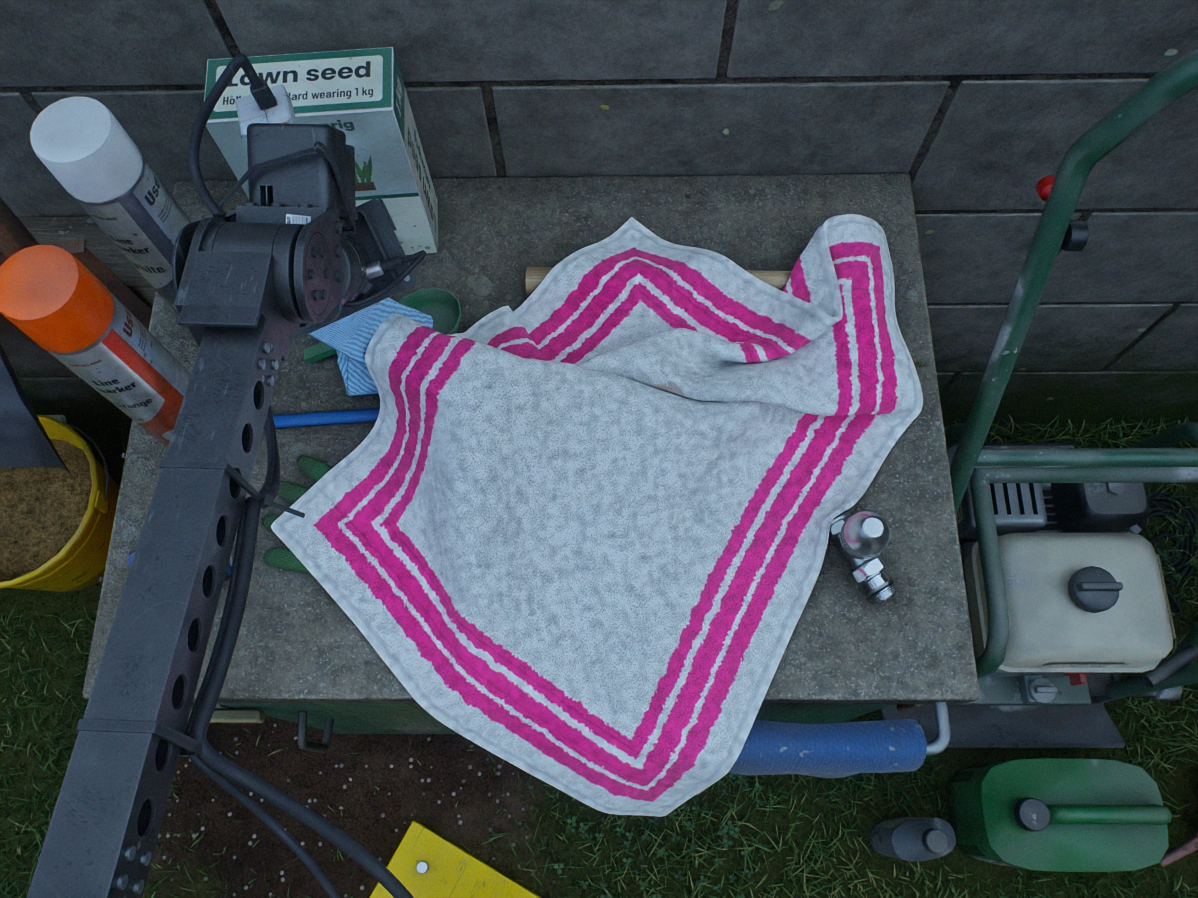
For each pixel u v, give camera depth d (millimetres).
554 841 1513
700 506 915
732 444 917
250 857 1528
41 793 1569
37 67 910
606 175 1064
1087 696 1481
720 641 875
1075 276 1264
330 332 835
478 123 983
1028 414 1710
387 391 887
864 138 1003
